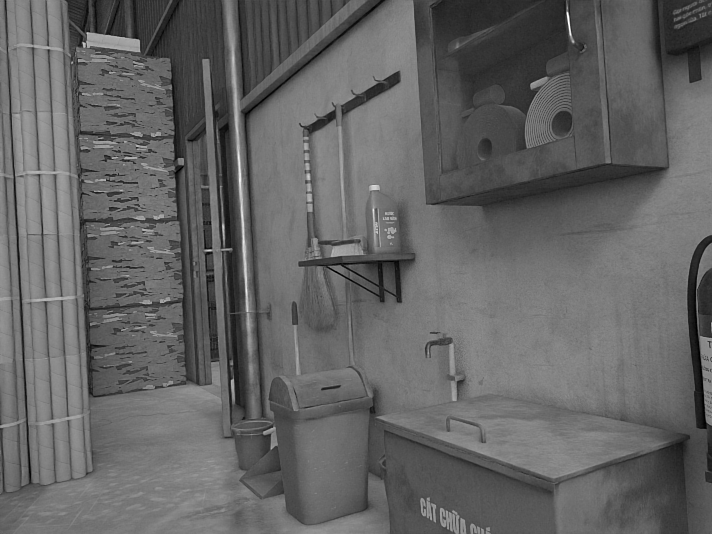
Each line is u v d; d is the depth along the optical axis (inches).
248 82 140.02
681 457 47.80
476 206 70.68
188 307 198.73
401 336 86.15
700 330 42.00
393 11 84.16
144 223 190.07
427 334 80.52
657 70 49.16
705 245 43.18
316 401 77.45
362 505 80.36
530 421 54.98
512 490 44.30
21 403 100.52
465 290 73.15
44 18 103.04
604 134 45.51
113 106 186.95
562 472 40.97
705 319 41.11
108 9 331.42
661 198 50.22
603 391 56.18
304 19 111.35
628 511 44.23
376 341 92.41
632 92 47.35
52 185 102.43
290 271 121.05
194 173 191.19
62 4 106.33
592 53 46.00
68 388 102.57
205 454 112.06
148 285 189.56
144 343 188.11
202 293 190.76
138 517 82.97
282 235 123.91
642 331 52.34
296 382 78.43
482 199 63.61
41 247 101.43
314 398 77.56
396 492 58.58
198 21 173.63
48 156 102.17
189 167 191.02
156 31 214.03
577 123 47.53
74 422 102.41
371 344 93.79
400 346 86.51
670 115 49.20
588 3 46.11
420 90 65.75
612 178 53.60
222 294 123.11
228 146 153.03
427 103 64.74
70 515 85.27
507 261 66.56
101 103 184.80
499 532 45.76
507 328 67.04
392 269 87.45
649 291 51.57
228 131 152.46
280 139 122.51
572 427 52.10
